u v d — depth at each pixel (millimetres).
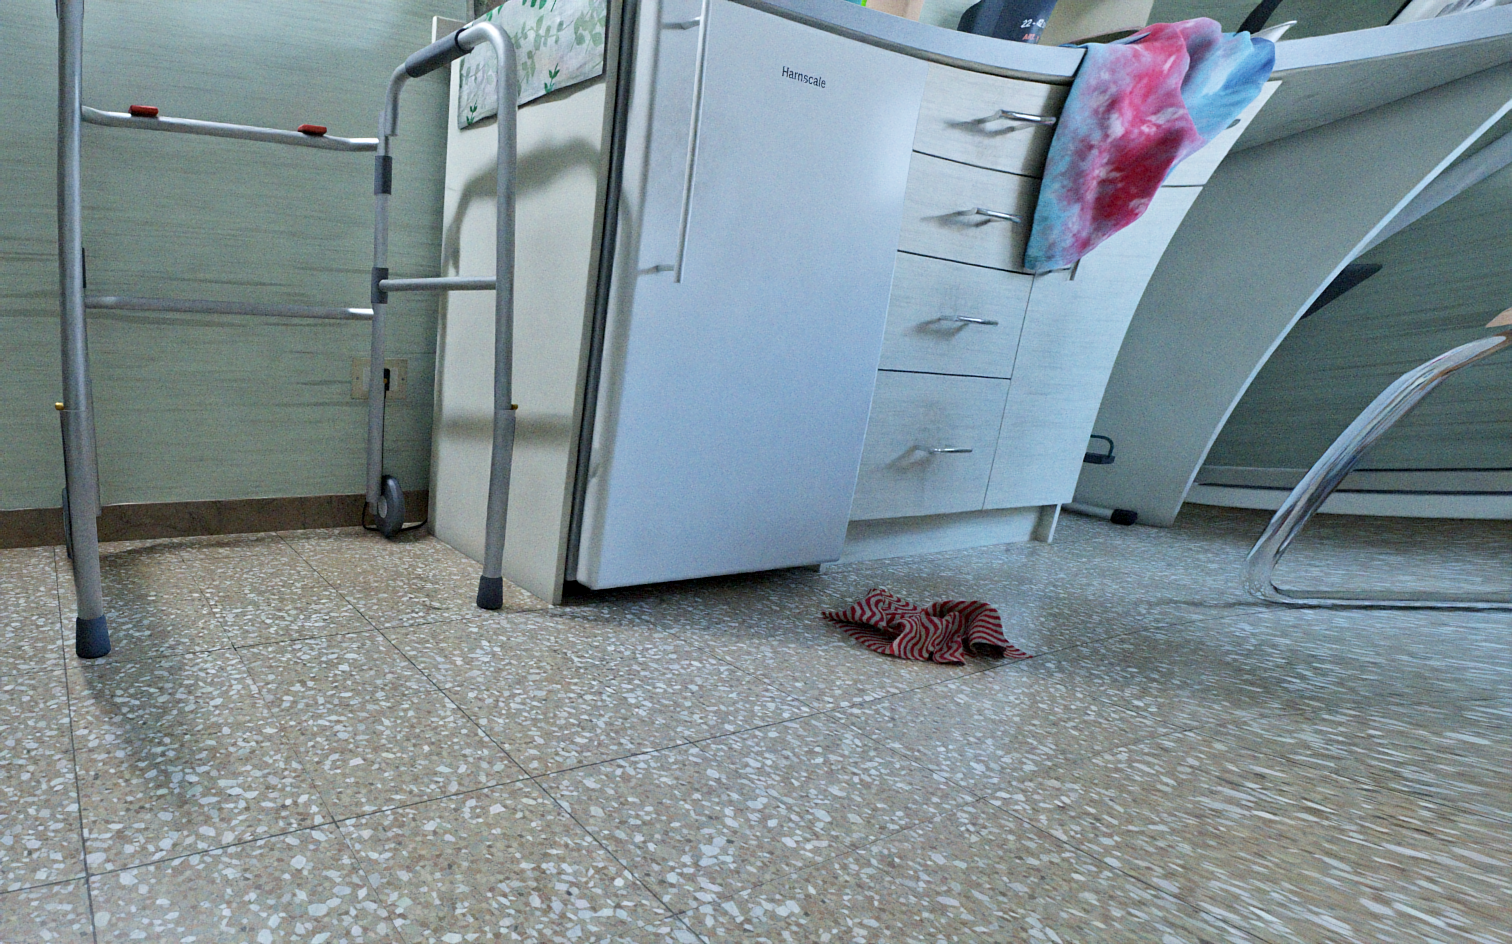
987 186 1358
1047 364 1586
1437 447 2281
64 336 886
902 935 580
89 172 1286
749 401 1211
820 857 672
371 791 737
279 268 1457
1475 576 1648
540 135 1169
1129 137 1353
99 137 1276
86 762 762
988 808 746
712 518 1251
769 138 1086
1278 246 1918
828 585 1417
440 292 1498
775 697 970
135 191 1323
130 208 1328
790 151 1107
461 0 1443
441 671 994
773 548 1328
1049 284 1512
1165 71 1370
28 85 1210
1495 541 1931
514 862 651
